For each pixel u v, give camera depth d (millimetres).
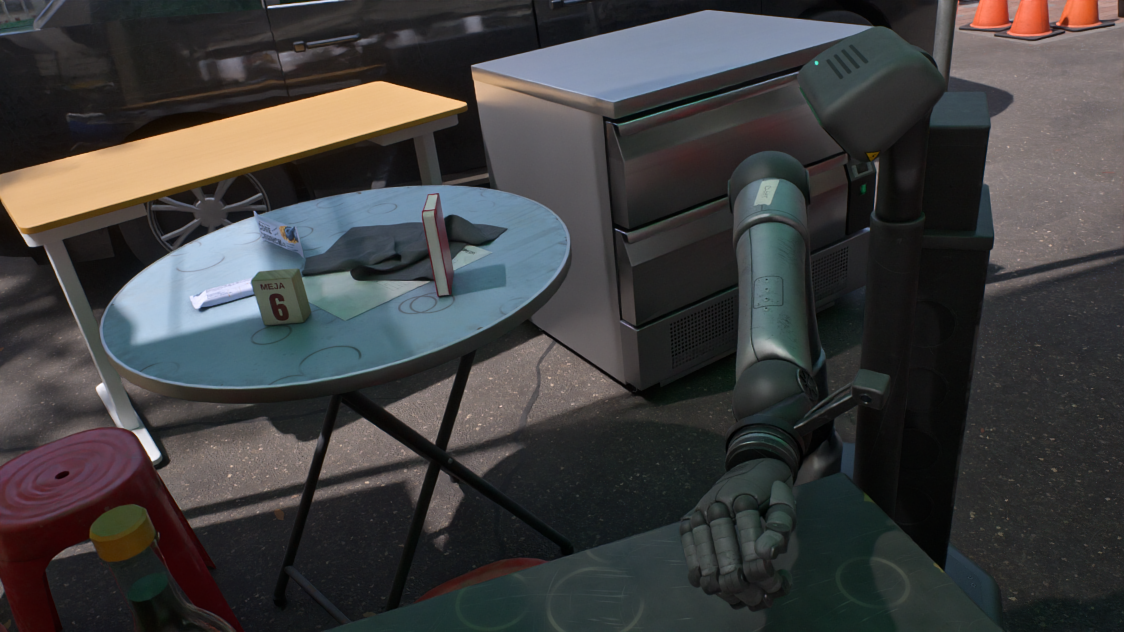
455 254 1487
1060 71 4772
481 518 2001
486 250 1494
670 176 2079
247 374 1197
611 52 2418
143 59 2903
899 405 971
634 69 2200
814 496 856
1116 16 5796
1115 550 1717
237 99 3028
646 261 2133
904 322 918
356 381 1171
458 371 1535
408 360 1185
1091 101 4247
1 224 3055
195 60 2948
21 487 1524
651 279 2164
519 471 2141
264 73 3026
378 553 1934
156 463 2311
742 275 913
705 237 2218
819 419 717
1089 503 1838
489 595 786
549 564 812
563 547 1847
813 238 2458
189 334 1328
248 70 3007
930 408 1054
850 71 786
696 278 2252
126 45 2878
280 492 2169
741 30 2497
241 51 2982
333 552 1952
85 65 2865
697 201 2157
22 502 1488
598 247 2218
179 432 2465
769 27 2492
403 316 1305
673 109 2024
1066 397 2171
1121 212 3091
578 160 2153
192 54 2940
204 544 2024
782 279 874
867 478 1025
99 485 1508
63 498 1486
